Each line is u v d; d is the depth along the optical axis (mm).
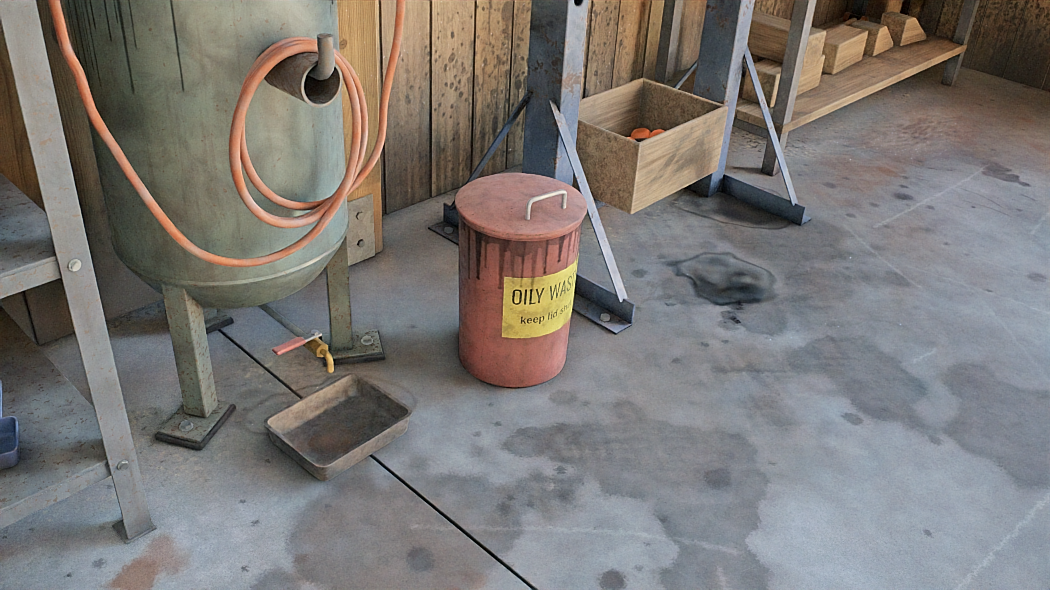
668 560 1433
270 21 1296
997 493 1597
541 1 1831
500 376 1757
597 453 1631
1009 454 1686
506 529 1469
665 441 1668
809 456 1654
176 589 1333
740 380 1833
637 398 1767
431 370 1805
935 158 2844
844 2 3647
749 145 2841
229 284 1470
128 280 1880
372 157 1492
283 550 1407
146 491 1492
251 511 1470
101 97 1339
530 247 1600
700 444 1666
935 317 2069
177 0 1228
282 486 1520
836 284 2167
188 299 1494
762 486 1583
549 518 1494
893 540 1492
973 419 1768
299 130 1411
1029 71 3489
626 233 2319
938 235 2408
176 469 1538
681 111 2324
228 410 1653
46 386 1444
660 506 1530
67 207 1116
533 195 1671
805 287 2147
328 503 1494
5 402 1406
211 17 1251
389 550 1419
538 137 1975
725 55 2311
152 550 1390
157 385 1719
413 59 2183
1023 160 2876
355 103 1362
